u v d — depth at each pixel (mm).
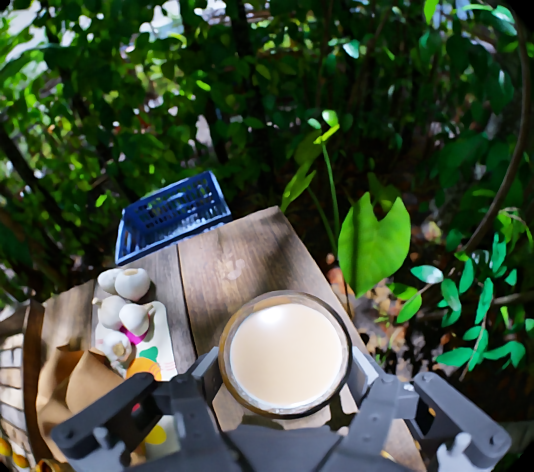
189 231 634
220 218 648
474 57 190
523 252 489
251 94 1018
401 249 460
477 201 431
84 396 129
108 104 819
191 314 261
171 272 313
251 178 1767
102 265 1437
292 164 1910
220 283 288
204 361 91
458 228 506
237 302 266
